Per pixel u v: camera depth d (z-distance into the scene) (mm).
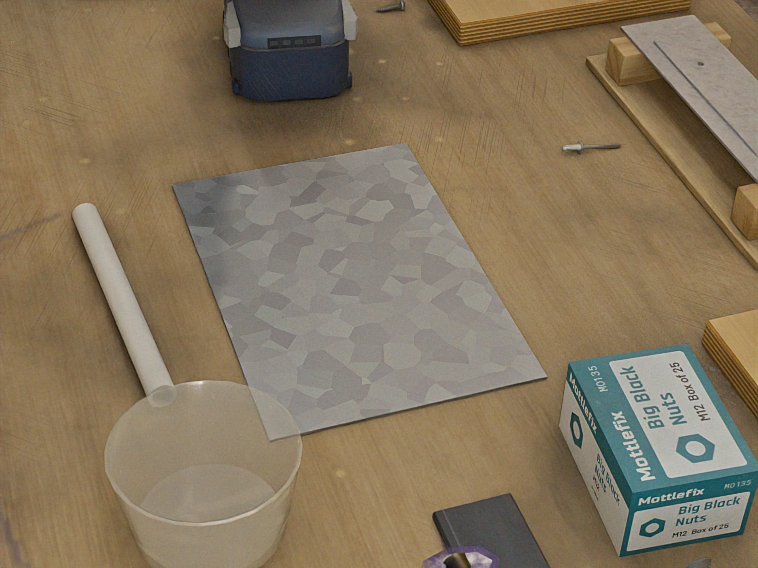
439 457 706
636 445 654
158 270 807
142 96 940
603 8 1015
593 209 860
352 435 715
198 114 925
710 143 904
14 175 871
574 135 918
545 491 691
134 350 739
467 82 962
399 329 772
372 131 916
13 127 909
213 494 684
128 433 713
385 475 696
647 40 947
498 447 712
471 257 820
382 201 857
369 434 716
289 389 736
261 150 897
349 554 659
